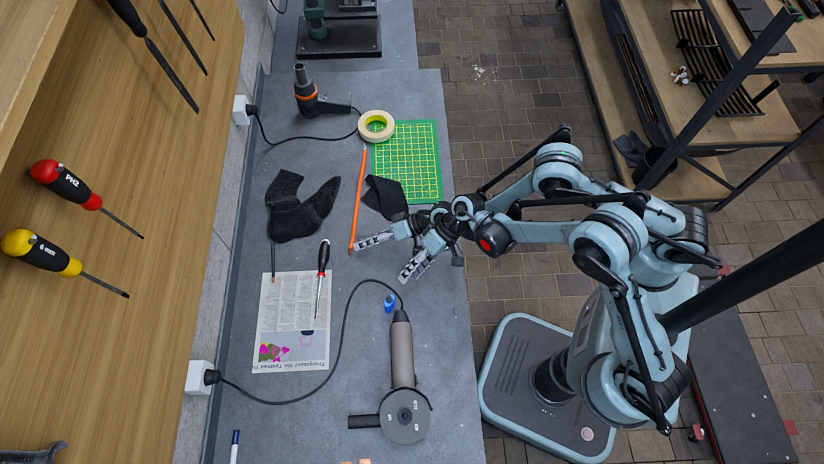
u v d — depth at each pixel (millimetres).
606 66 2833
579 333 1292
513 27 3224
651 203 1008
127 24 771
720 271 2267
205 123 1137
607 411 1009
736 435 1892
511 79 2988
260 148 1621
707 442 1981
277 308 1345
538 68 3034
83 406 664
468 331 1314
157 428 859
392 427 1113
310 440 1180
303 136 1638
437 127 1668
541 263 2372
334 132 1655
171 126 962
